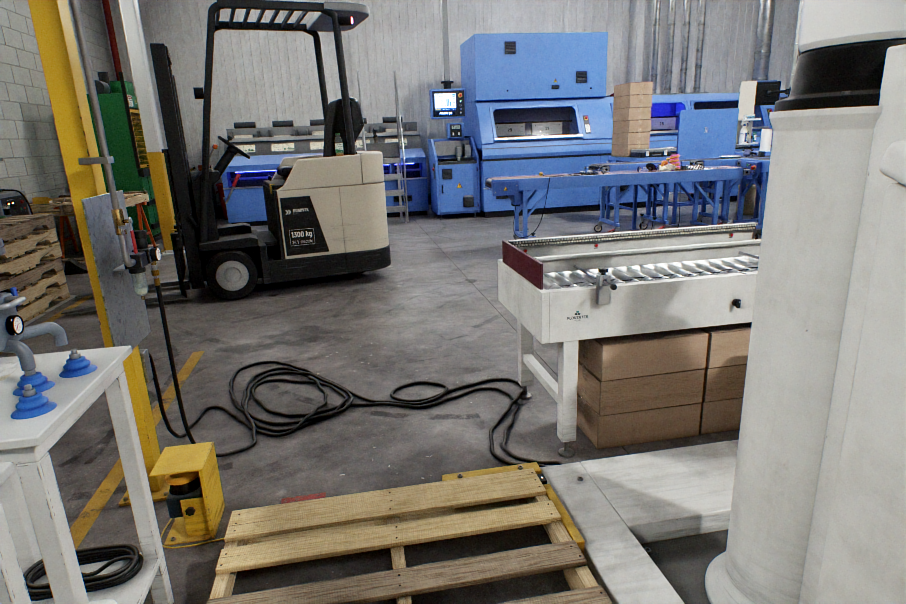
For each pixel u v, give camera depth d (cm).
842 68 109.8
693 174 609.4
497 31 1046.8
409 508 183.0
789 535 134.6
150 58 960.5
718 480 197.4
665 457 212.5
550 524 175.7
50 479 107.8
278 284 533.1
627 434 236.1
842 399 119.5
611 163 693.1
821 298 118.7
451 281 517.3
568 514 183.2
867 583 90.4
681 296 219.5
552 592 163.5
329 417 272.6
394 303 456.0
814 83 114.6
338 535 171.9
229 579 160.1
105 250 187.2
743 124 744.9
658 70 1119.5
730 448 216.6
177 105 458.3
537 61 880.0
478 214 944.1
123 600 143.3
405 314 426.4
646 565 160.5
